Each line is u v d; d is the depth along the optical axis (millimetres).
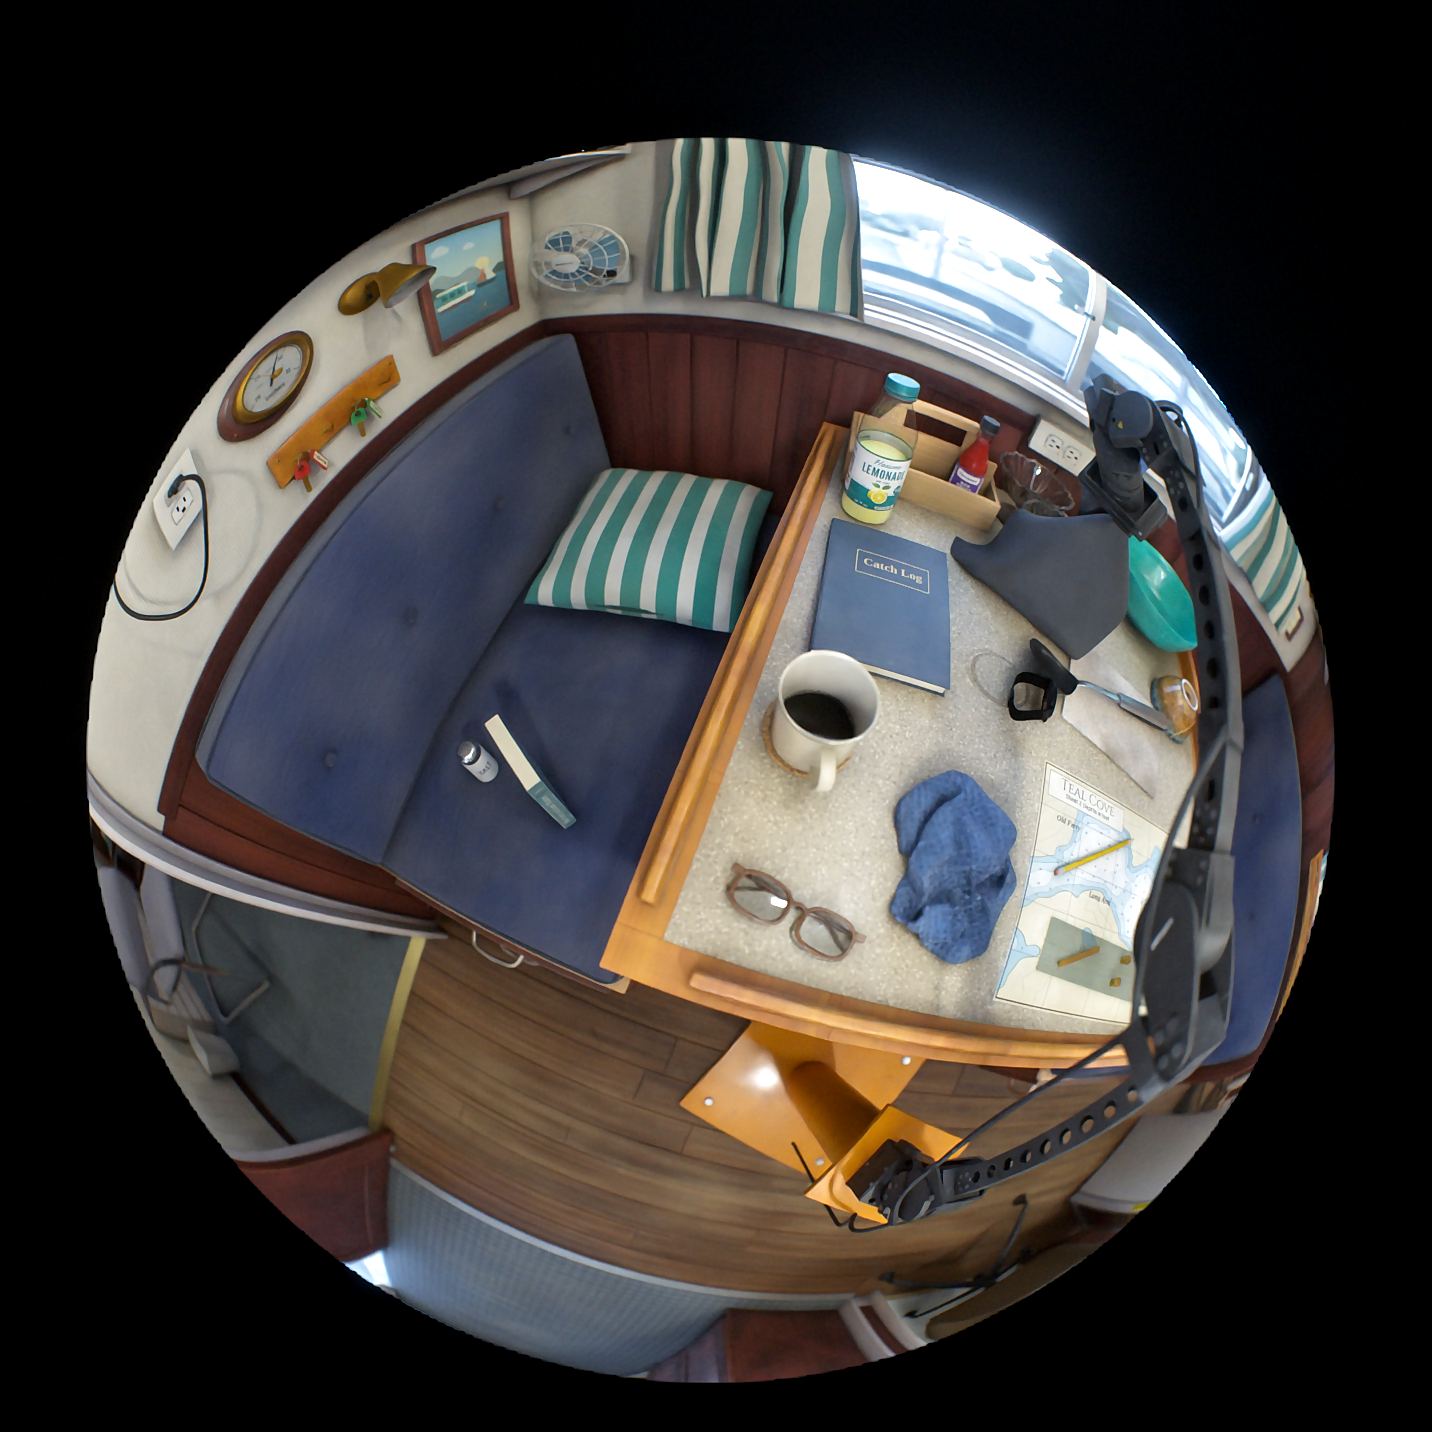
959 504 598
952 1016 396
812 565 575
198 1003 788
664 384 745
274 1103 763
